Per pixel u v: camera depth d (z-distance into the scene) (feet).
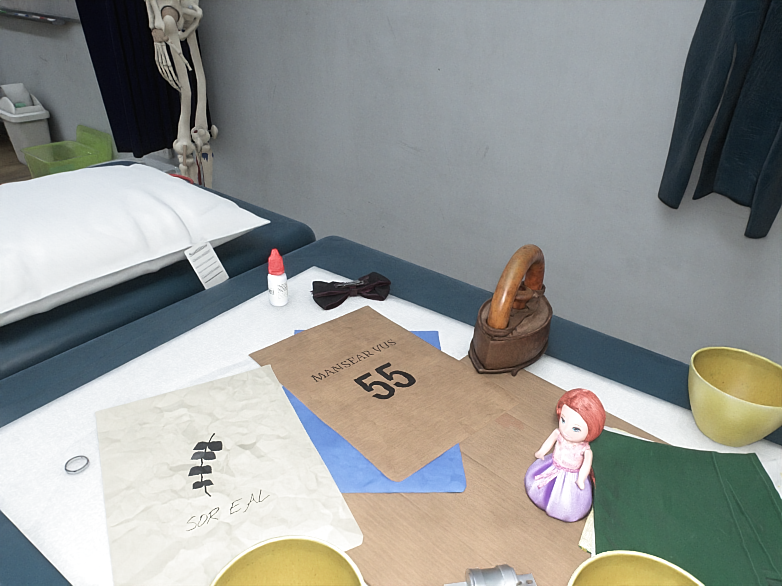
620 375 2.211
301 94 7.038
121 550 1.472
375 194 6.914
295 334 2.349
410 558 1.464
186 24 6.183
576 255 5.606
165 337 2.334
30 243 2.343
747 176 4.114
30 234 2.370
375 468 1.718
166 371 2.126
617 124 4.912
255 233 3.256
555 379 2.157
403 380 2.096
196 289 2.836
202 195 2.944
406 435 1.838
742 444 1.847
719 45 3.944
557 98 5.141
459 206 6.232
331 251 3.087
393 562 1.453
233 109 7.929
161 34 5.331
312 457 1.742
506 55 5.278
